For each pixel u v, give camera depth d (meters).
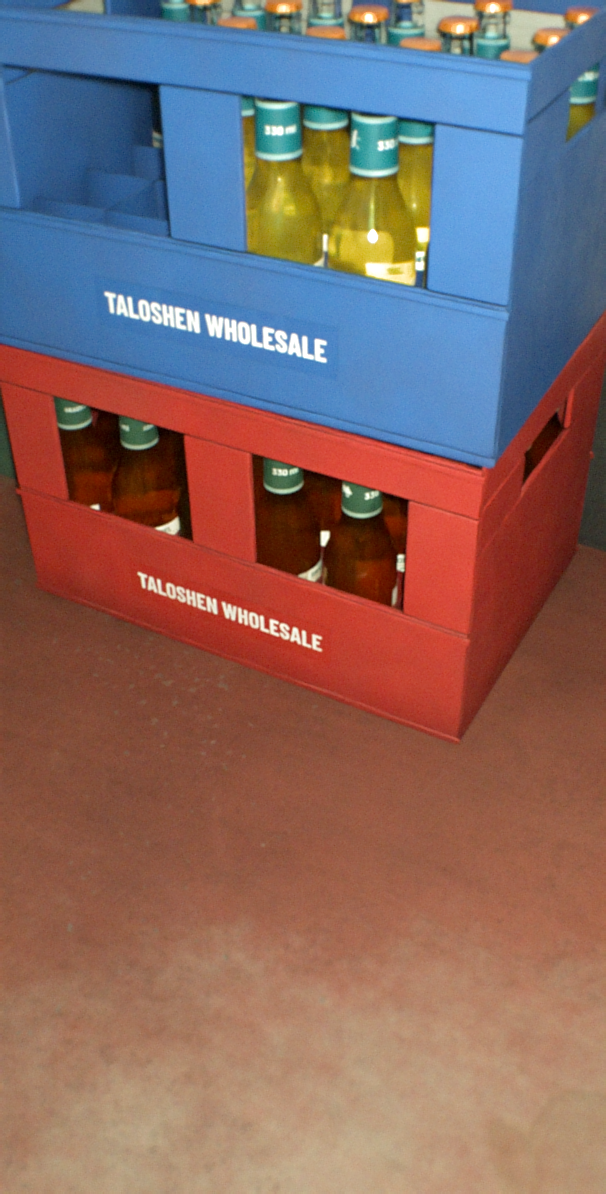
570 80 0.714
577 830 0.909
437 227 0.721
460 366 0.772
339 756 0.971
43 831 0.913
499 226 0.702
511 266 0.716
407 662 0.948
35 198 0.948
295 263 0.786
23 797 0.939
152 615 1.073
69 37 0.759
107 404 0.945
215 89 0.735
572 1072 0.756
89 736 0.990
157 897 0.865
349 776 0.954
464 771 0.957
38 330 0.928
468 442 0.804
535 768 0.958
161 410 0.919
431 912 0.854
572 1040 0.774
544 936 0.836
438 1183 0.702
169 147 0.775
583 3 0.869
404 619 0.920
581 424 1.024
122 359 0.905
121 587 1.072
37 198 0.947
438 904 0.859
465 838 0.905
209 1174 0.707
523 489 0.924
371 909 0.856
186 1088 0.751
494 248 0.712
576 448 1.034
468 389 0.779
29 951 0.830
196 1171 0.708
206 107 0.745
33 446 1.019
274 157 0.773
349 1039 0.777
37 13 0.757
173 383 0.893
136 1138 0.725
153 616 1.073
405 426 0.820
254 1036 0.779
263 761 0.967
